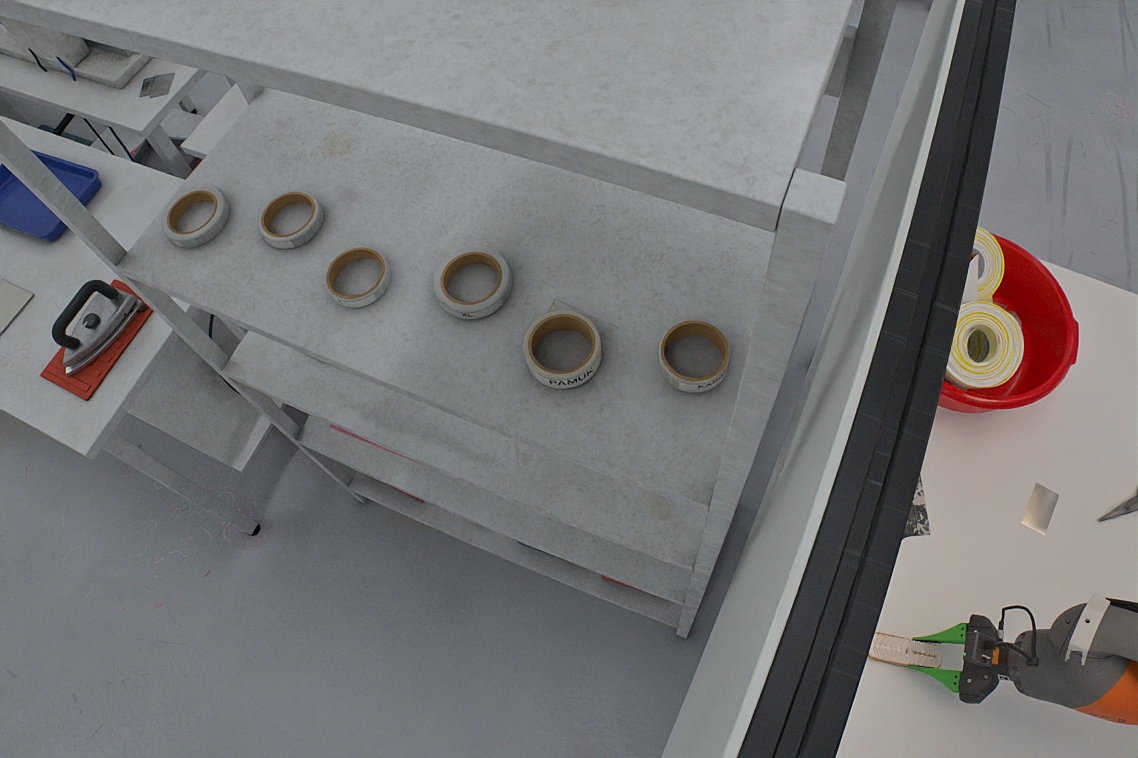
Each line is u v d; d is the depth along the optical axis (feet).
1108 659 2.998
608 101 1.441
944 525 4.342
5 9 1.760
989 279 4.701
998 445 4.590
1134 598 4.057
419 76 1.491
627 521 4.023
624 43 1.527
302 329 3.302
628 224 3.565
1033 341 4.880
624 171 1.391
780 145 1.378
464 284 3.410
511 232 3.553
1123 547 4.217
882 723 3.787
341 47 1.548
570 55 1.511
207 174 3.796
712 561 3.592
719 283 3.391
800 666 1.054
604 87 1.461
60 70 6.419
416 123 1.510
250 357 4.558
